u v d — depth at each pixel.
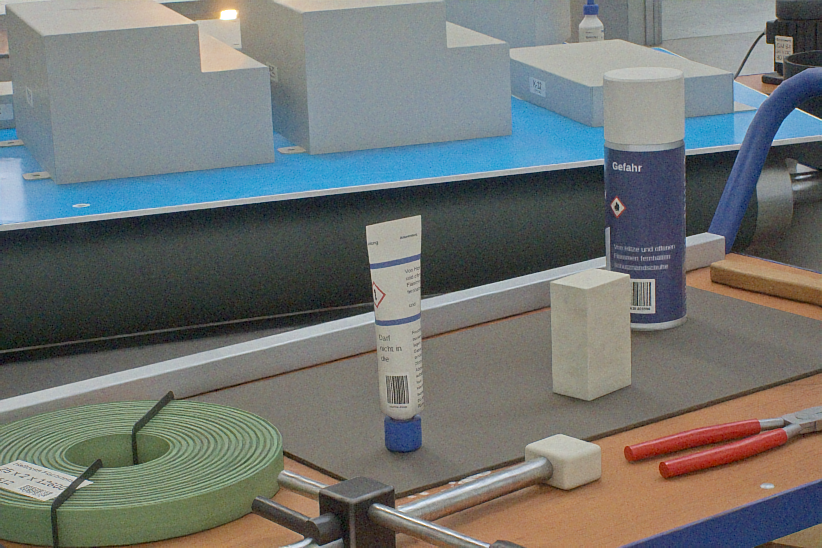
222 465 1.327
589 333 1.480
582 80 2.263
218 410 1.440
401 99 2.161
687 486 1.327
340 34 2.125
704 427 1.400
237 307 2.003
